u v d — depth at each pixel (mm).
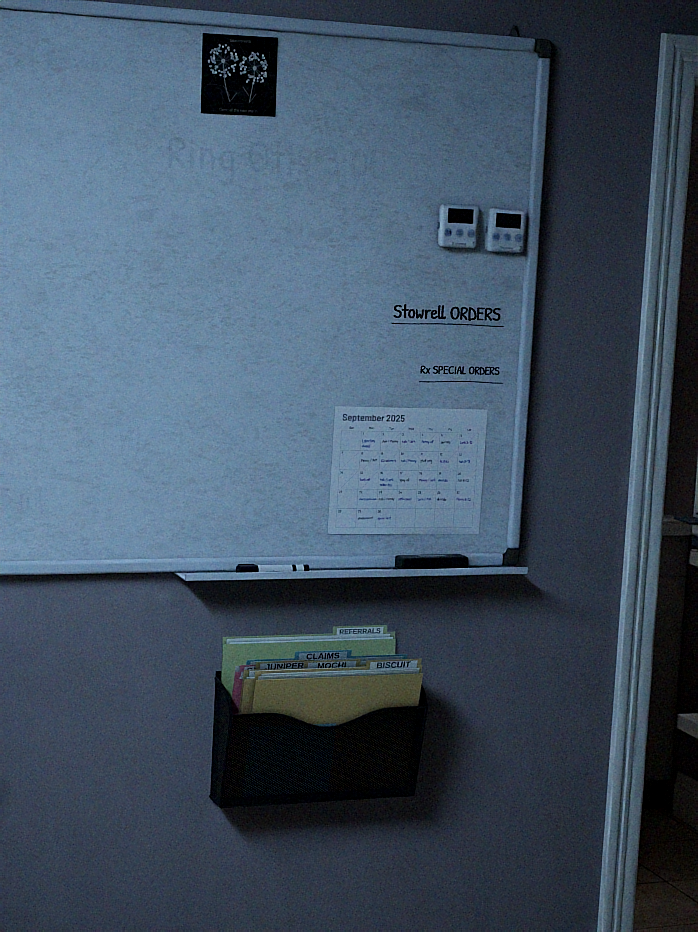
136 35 3156
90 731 3306
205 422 3287
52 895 3324
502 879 3622
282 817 3451
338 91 3286
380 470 3408
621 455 3583
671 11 3492
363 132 3312
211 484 3306
